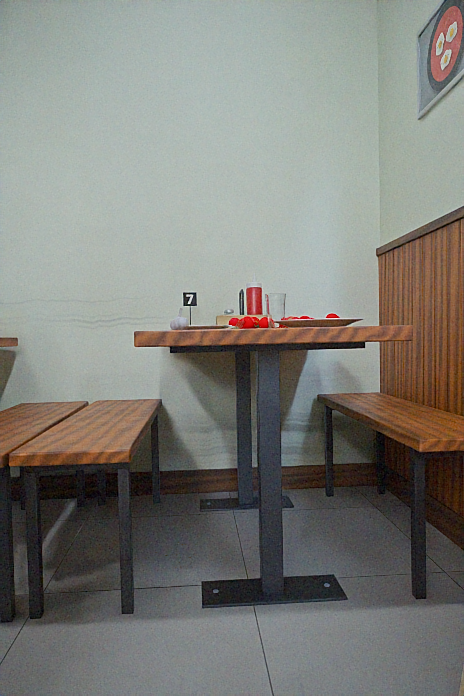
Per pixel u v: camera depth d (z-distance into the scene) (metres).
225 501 2.223
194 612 1.345
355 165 2.392
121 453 1.266
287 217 2.379
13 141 2.288
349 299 2.409
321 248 2.393
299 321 1.428
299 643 1.200
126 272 2.338
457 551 1.682
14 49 2.277
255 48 2.346
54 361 2.329
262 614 1.328
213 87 2.339
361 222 2.402
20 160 2.293
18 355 2.318
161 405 2.286
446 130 1.761
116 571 1.593
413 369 2.048
